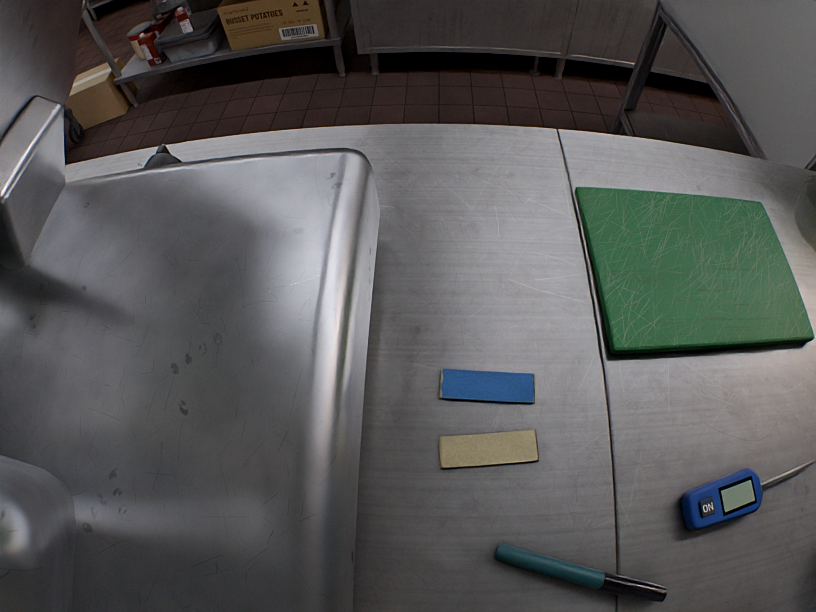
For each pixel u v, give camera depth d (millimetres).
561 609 255
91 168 471
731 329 334
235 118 1858
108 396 218
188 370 225
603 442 309
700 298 349
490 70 1962
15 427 206
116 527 184
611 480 296
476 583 267
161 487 195
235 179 289
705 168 438
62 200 296
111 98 1858
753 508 261
